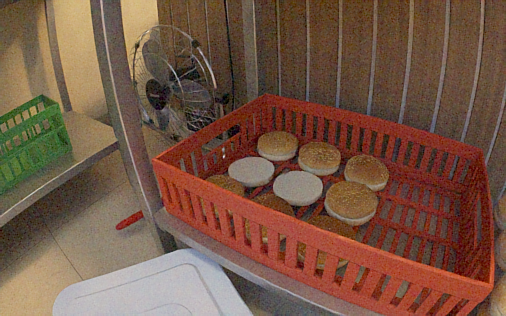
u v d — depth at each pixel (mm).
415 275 288
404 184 625
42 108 1065
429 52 587
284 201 538
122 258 707
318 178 624
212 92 1106
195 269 530
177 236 556
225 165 714
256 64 753
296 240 384
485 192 382
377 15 624
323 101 847
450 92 598
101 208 891
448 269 399
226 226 470
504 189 592
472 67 527
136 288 480
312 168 653
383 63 681
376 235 501
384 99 728
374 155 677
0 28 717
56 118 805
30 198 591
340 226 466
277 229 395
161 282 497
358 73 738
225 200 434
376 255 311
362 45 691
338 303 386
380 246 468
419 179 627
